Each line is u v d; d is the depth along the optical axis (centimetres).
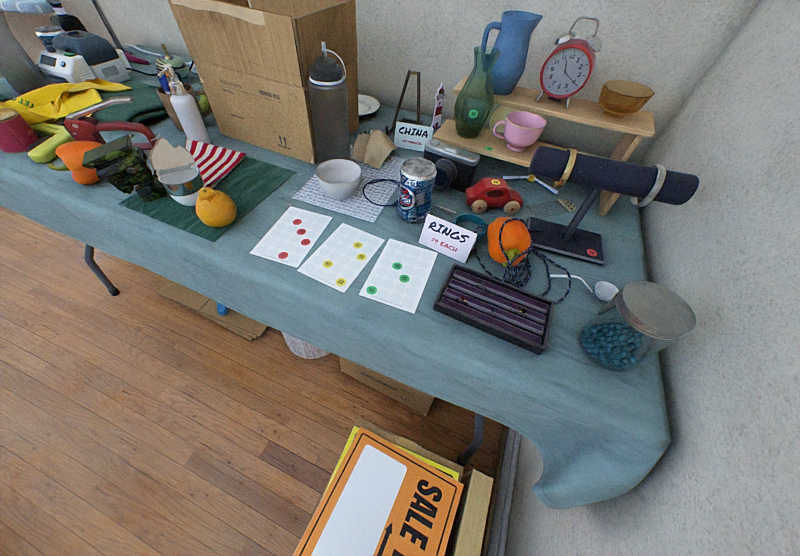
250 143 84.0
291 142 77.3
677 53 71.1
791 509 29.0
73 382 115.0
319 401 114.2
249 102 74.5
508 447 102.3
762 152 47.1
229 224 63.6
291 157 80.8
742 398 36.5
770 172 44.4
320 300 53.3
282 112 72.3
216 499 94.7
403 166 60.3
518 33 65.8
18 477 97.0
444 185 71.3
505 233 55.1
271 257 58.4
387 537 67.1
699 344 44.7
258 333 128.0
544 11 74.7
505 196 67.0
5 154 75.3
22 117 75.4
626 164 50.6
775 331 35.7
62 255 152.7
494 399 50.9
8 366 118.0
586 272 59.6
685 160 65.4
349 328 53.9
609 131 85.5
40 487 95.5
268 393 115.2
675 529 38.8
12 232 160.8
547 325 49.2
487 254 61.5
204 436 105.3
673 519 39.5
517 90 77.4
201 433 105.8
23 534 88.9
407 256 60.1
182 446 103.2
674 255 57.2
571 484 47.1
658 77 74.8
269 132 78.2
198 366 120.5
